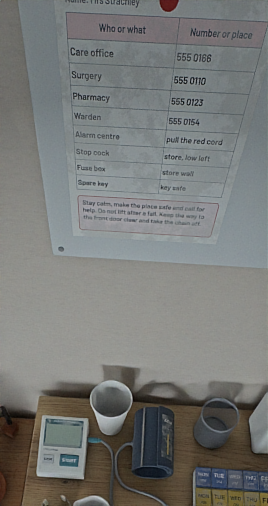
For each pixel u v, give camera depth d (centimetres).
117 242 65.2
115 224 62.2
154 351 91.0
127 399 96.0
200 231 62.2
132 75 45.4
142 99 47.4
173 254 66.5
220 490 95.5
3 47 44.8
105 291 76.0
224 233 62.3
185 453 101.8
